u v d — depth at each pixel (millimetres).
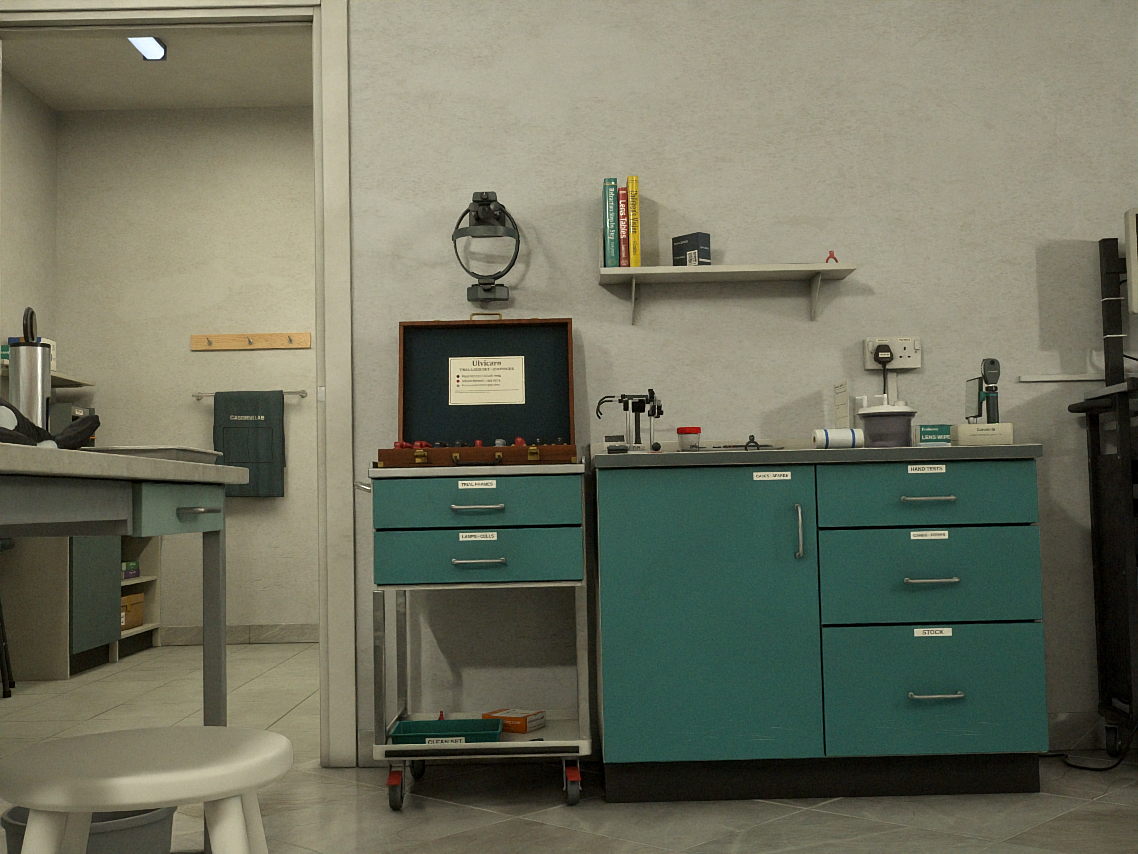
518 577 2999
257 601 6751
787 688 2971
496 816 2913
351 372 3552
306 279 6852
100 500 1546
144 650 6528
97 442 6793
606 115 3613
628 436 3363
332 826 2856
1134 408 3577
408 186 3597
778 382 3574
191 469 1782
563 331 3511
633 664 2971
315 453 6798
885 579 2988
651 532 2989
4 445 1188
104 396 6807
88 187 6871
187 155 6885
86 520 1501
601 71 3621
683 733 2963
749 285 3589
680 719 2965
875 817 2828
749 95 3620
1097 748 3507
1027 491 3003
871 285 3591
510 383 3477
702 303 3585
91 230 6858
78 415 6488
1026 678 2977
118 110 6897
